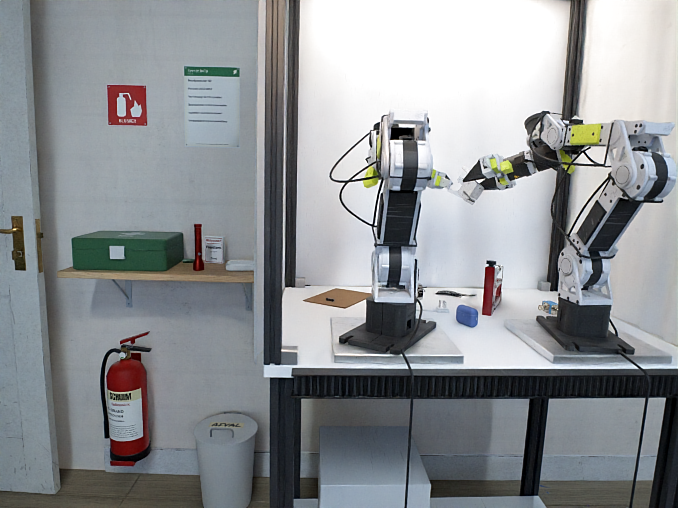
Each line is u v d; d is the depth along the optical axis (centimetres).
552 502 188.0
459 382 83.1
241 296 190.1
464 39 139.5
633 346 93.6
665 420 94.5
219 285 189.4
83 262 160.3
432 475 200.9
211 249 180.0
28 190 165.2
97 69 176.6
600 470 201.6
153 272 160.4
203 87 177.8
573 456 200.6
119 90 177.6
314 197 144.7
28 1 158.8
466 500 153.2
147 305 190.3
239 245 187.1
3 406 178.1
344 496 110.0
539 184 147.0
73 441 198.7
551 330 99.6
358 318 108.2
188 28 174.8
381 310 93.5
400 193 84.7
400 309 91.7
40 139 180.2
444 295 139.6
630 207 87.5
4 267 169.6
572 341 92.8
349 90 139.8
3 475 182.1
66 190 183.2
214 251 180.0
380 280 95.2
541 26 140.0
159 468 199.2
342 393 82.4
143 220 185.2
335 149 142.2
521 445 201.1
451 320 114.6
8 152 163.4
